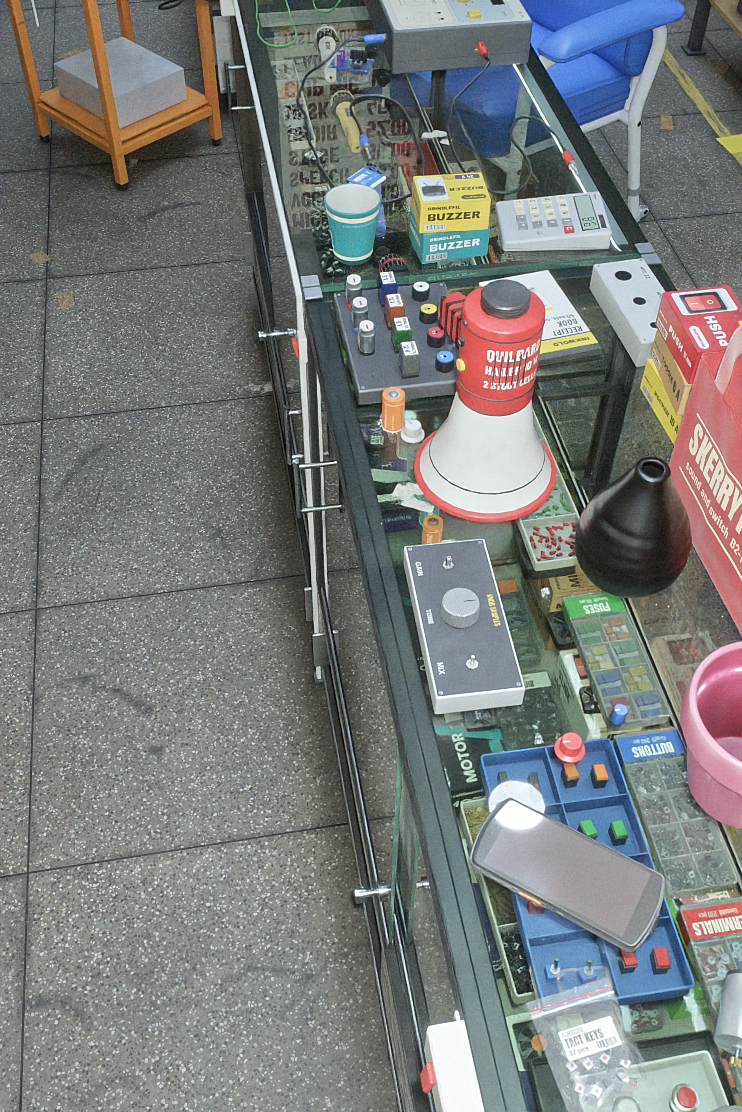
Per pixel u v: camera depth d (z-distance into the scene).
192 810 2.015
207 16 3.260
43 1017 1.774
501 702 1.033
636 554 1.061
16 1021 1.770
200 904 1.899
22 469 2.592
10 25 4.139
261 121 1.798
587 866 0.919
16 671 2.216
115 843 1.972
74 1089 1.704
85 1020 1.771
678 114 3.710
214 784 2.050
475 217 1.472
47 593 2.348
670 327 1.238
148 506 2.515
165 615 2.310
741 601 1.080
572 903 0.898
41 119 3.517
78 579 2.373
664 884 0.914
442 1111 0.826
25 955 1.840
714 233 3.245
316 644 1.996
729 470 1.062
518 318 1.063
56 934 1.863
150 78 3.336
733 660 0.949
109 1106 1.688
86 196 3.367
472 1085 0.832
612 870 0.917
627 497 1.050
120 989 1.804
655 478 1.032
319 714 2.151
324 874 1.935
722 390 1.046
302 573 2.386
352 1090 1.704
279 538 2.452
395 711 1.048
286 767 2.074
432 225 1.473
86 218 3.288
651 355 1.311
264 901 1.902
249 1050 1.742
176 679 2.204
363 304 1.350
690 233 3.245
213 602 2.333
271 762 2.081
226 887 1.919
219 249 3.184
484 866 0.918
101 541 2.445
